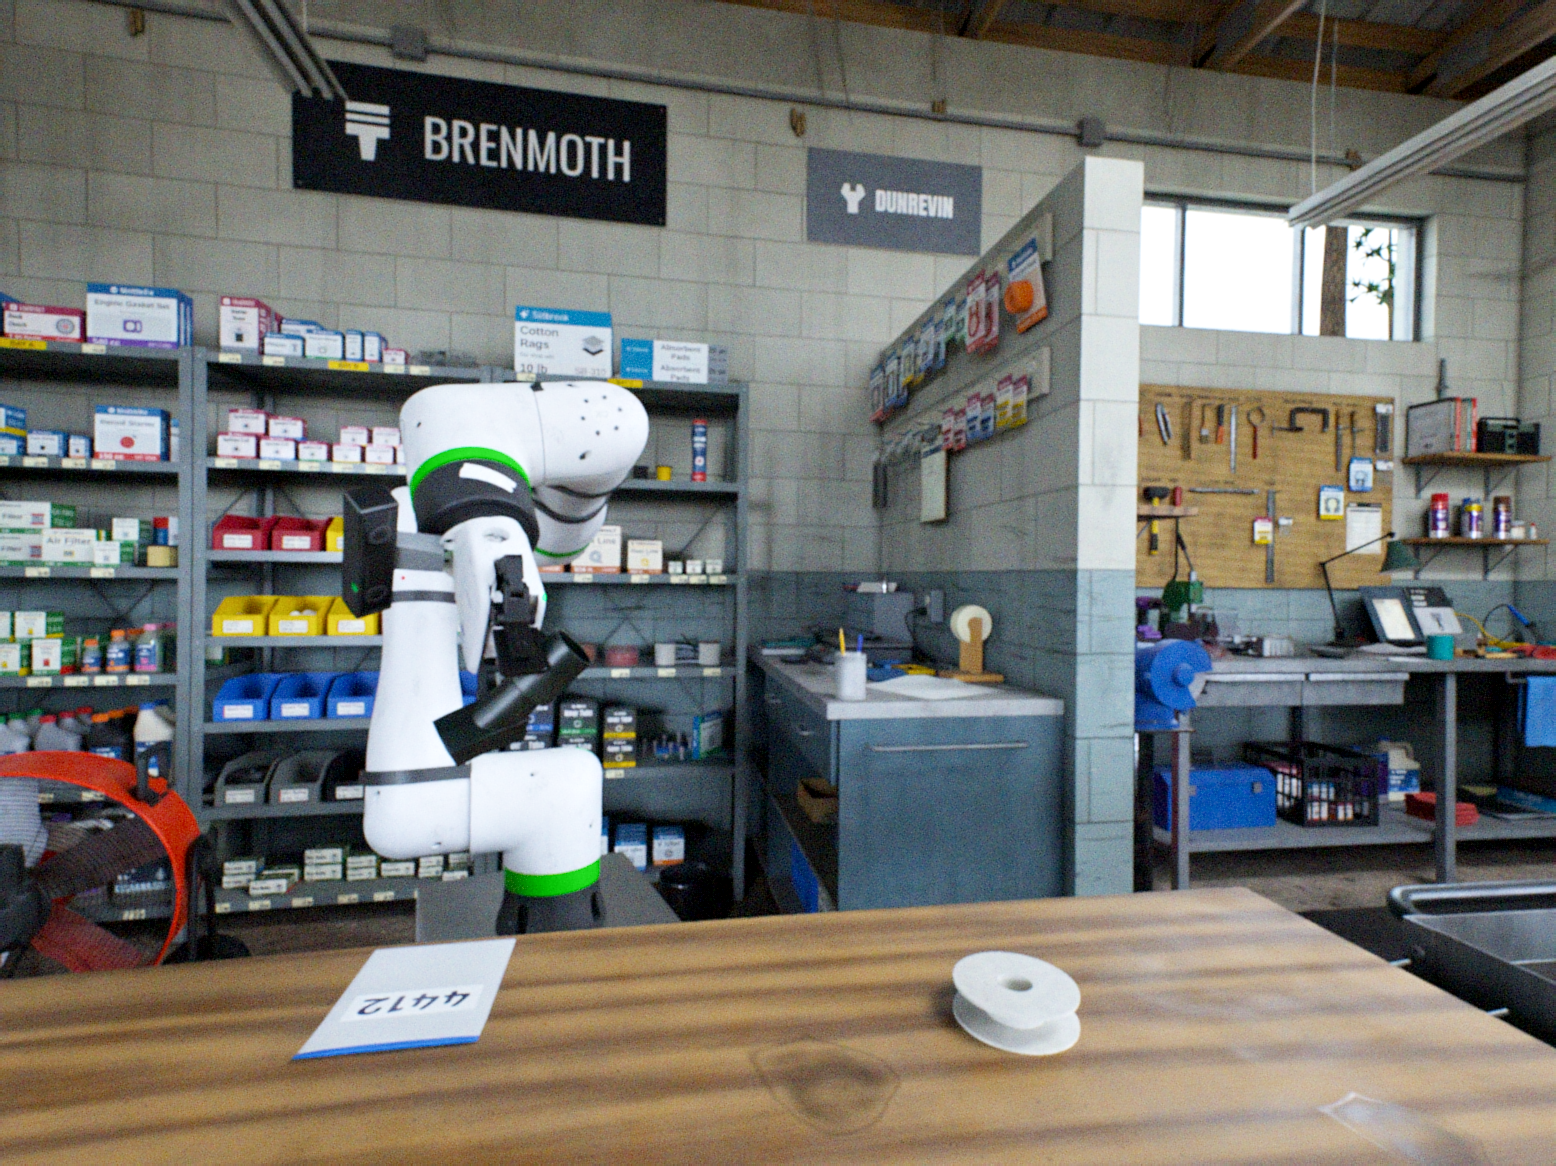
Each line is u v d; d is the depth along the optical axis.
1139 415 3.533
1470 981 0.713
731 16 3.203
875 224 3.315
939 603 2.610
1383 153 3.774
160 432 2.472
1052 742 1.850
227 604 2.558
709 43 3.187
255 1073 0.523
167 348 2.468
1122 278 1.823
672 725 3.173
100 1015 0.593
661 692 3.164
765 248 3.235
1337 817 3.115
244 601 2.666
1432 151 2.688
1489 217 3.887
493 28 3.036
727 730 3.200
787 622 3.258
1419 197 3.814
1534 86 2.326
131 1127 0.476
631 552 2.734
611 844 3.007
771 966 0.664
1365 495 3.750
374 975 0.646
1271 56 3.849
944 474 2.458
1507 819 3.246
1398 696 2.959
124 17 2.816
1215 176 3.616
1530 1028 0.667
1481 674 3.894
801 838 2.288
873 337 3.322
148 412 2.464
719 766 2.761
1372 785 3.141
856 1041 0.559
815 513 3.278
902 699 1.821
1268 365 3.672
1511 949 0.786
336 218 2.938
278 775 2.565
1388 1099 0.513
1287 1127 0.484
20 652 2.406
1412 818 3.259
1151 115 3.552
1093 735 1.815
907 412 3.004
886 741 1.775
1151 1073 0.531
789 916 0.761
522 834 1.050
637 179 3.133
